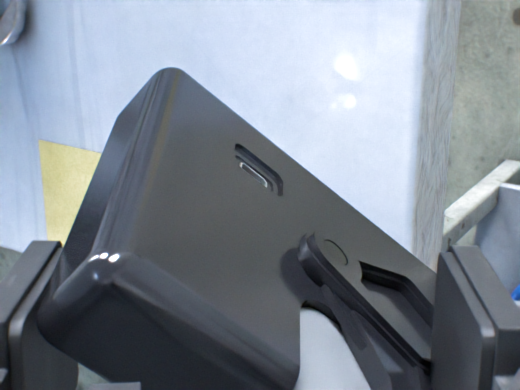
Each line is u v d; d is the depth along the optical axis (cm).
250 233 17.4
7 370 13.7
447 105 36.2
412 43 33.0
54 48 42.8
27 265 15.7
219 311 14.7
